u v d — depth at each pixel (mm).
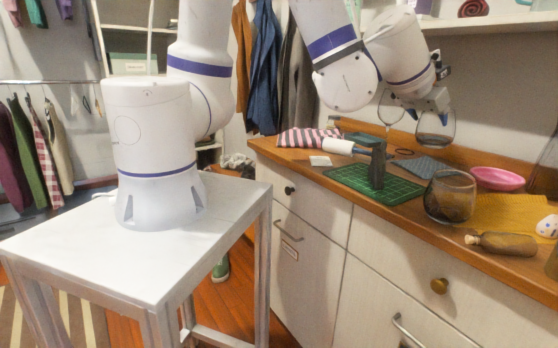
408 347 698
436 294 607
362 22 1146
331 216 839
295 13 477
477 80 860
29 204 1838
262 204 751
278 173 1032
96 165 2357
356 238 772
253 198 711
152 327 423
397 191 712
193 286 493
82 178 2330
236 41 2007
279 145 1025
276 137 1157
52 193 1808
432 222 585
